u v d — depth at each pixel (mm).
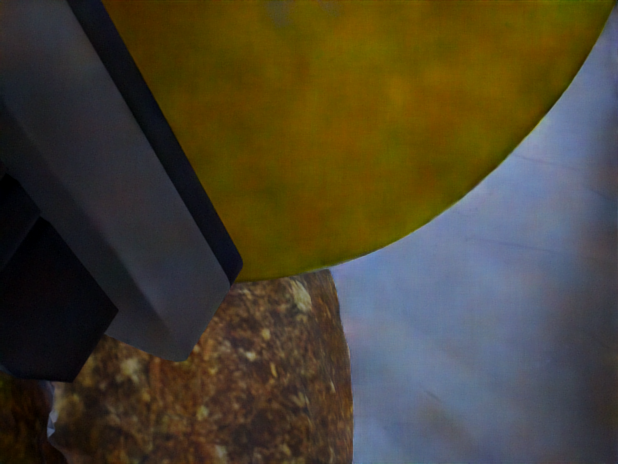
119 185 62
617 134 317
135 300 70
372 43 79
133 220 64
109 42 57
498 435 277
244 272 96
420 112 84
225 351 209
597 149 315
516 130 94
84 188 59
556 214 306
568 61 93
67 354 71
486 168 96
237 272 77
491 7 82
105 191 61
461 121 87
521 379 284
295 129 81
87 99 57
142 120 62
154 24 75
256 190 85
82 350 72
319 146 83
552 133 318
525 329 290
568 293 295
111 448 192
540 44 87
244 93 79
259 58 77
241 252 92
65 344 70
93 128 58
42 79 54
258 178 84
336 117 81
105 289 71
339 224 91
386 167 87
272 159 83
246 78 78
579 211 306
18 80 53
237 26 76
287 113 80
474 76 85
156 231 66
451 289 296
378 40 79
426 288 296
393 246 302
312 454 215
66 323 69
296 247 93
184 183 67
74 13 54
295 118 81
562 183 310
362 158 85
